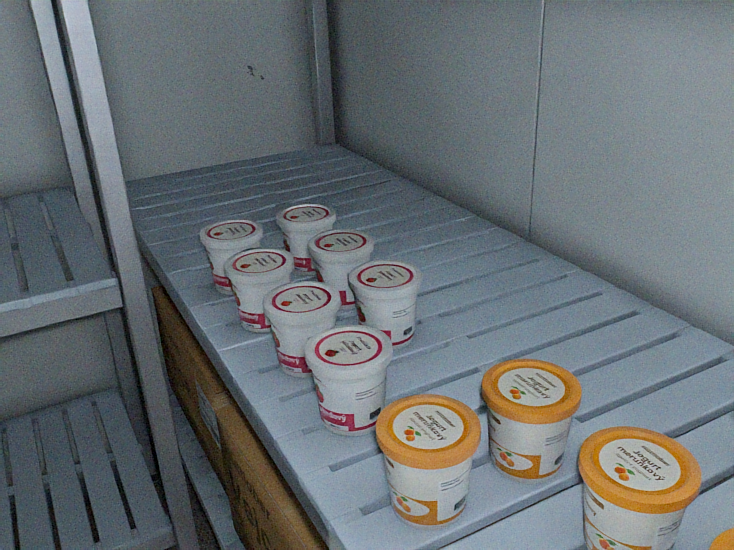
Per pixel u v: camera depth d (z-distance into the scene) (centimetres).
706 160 68.9
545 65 85.4
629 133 76.5
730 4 62.9
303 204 88.7
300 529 76.7
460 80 101.4
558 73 83.8
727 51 64.2
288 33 132.5
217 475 115.8
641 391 63.6
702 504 50.8
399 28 112.5
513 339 71.8
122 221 86.3
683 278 74.9
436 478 46.9
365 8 120.5
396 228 99.3
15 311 84.9
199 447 123.6
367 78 126.0
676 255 74.9
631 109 75.5
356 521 50.6
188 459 120.9
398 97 118.0
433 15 103.4
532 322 74.6
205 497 112.5
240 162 130.8
